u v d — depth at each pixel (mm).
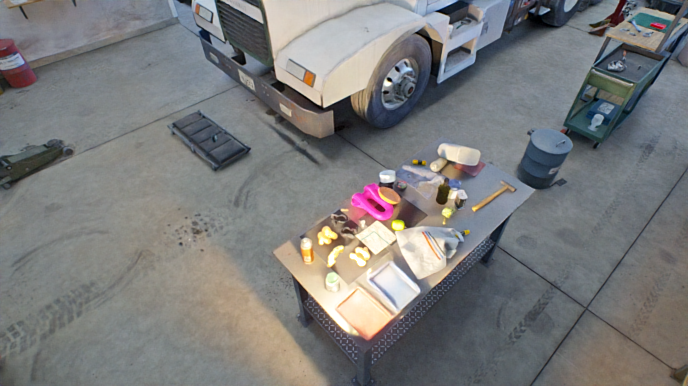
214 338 2791
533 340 2751
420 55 4057
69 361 2692
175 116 4672
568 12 6102
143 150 4243
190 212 3618
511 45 5807
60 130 4511
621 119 4258
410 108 4493
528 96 4867
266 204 3674
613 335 2768
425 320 2863
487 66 5390
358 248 2244
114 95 5008
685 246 3283
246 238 3402
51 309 2963
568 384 2548
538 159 3534
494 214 2449
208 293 3039
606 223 3464
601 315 2872
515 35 6032
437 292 2691
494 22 4662
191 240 3395
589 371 2602
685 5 3543
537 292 3007
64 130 4510
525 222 3484
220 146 4068
